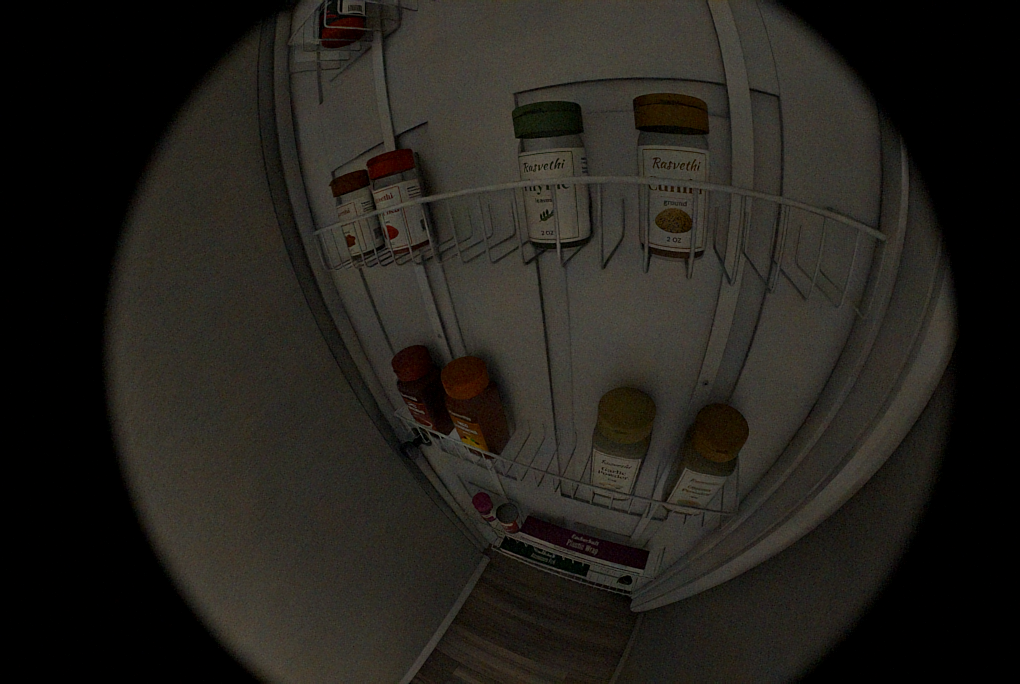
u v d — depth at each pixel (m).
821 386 0.196
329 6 0.078
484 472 0.639
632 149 0.178
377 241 0.286
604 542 0.563
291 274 0.351
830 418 0.175
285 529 0.343
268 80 0.179
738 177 0.149
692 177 0.123
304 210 0.364
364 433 0.538
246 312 0.288
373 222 0.274
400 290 0.390
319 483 0.431
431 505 0.769
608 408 0.270
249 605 0.198
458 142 0.226
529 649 0.783
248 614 0.183
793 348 0.198
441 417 0.427
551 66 0.154
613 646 0.746
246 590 0.210
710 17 0.074
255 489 0.299
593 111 0.174
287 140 0.278
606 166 0.195
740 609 0.251
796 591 0.153
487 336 0.363
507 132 0.205
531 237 0.192
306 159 0.311
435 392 0.407
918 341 0.063
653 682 0.327
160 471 0.126
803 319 0.180
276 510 0.333
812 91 0.070
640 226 0.164
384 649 0.527
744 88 0.103
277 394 0.354
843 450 0.143
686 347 0.256
